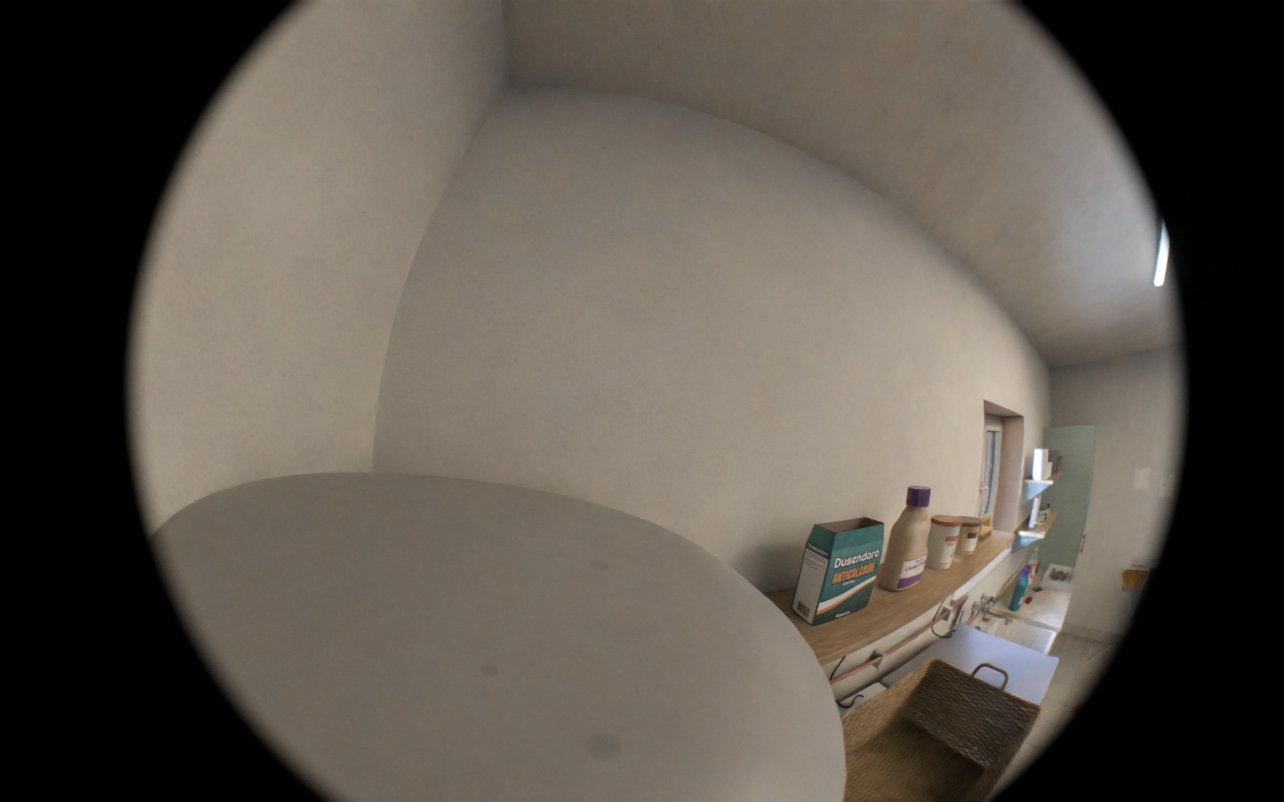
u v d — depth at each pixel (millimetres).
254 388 134
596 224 509
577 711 56
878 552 403
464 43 249
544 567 143
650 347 505
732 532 502
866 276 650
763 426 535
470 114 410
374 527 117
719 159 590
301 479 134
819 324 590
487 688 54
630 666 82
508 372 452
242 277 93
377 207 285
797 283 589
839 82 403
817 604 372
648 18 333
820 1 206
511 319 461
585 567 156
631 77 509
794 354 566
